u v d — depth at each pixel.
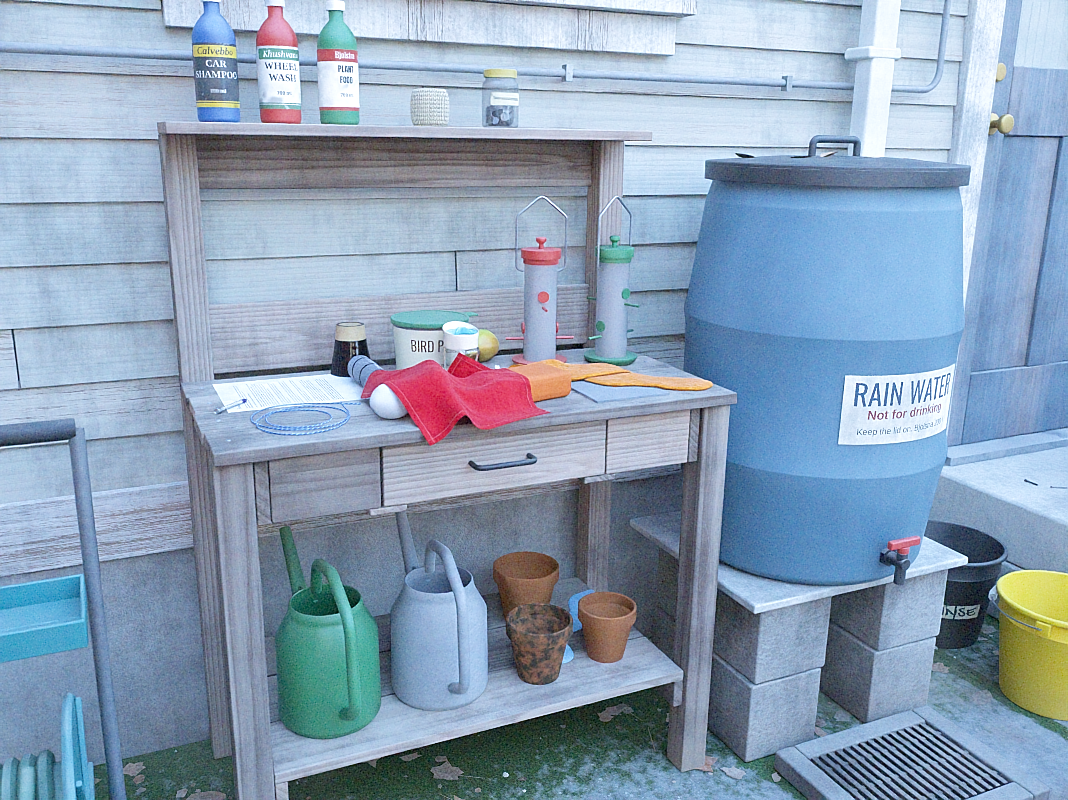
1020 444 3.046
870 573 2.007
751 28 2.300
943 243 1.863
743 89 2.331
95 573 1.368
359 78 1.943
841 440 1.891
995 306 2.956
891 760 2.037
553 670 1.929
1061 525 2.512
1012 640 2.291
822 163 1.814
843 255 1.815
